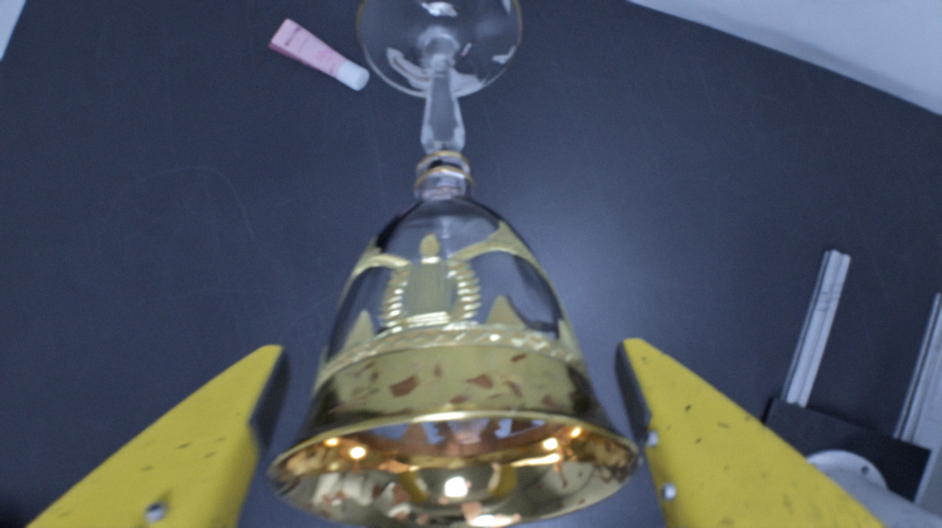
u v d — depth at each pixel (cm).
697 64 59.4
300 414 60.7
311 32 63.4
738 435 10.6
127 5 66.1
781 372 56.6
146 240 63.7
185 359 62.3
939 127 56.5
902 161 56.7
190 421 11.3
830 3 55.3
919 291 55.7
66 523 8.7
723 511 9.1
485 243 15.2
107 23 66.2
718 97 58.9
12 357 64.5
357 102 62.4
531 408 11.4
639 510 57.0
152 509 8.9
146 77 65.1
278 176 62.6
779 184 57.8
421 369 12.2
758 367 56.8
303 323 61.3
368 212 61.5
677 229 58.5
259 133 63.2
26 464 63.5
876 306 56.0
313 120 62.7
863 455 52.7
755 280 57.4
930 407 55.0
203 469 10.1
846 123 57.5
